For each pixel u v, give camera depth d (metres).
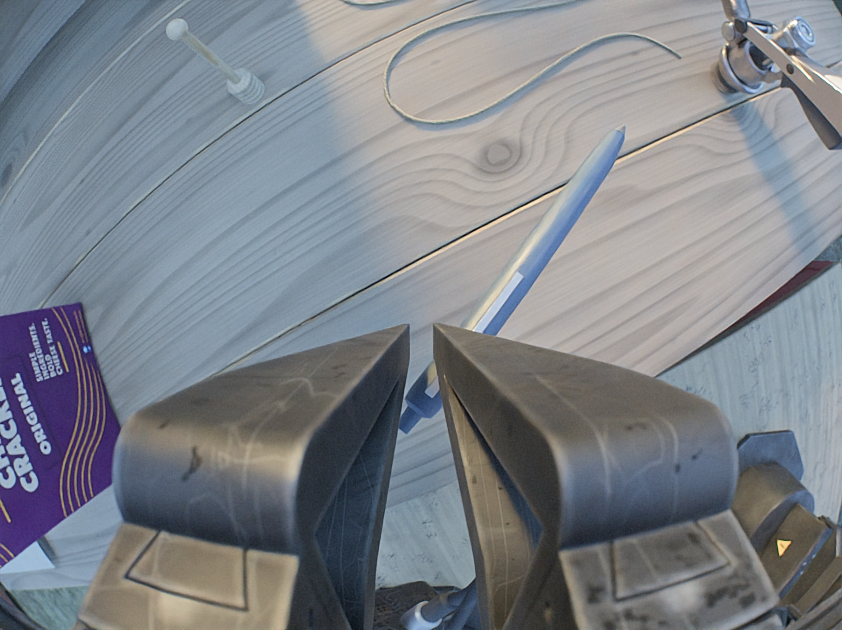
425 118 0.252
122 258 0.273
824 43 0.213
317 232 0.265
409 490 0.285
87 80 0.254
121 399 0.289
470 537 0.067
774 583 0.240
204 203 0.265
